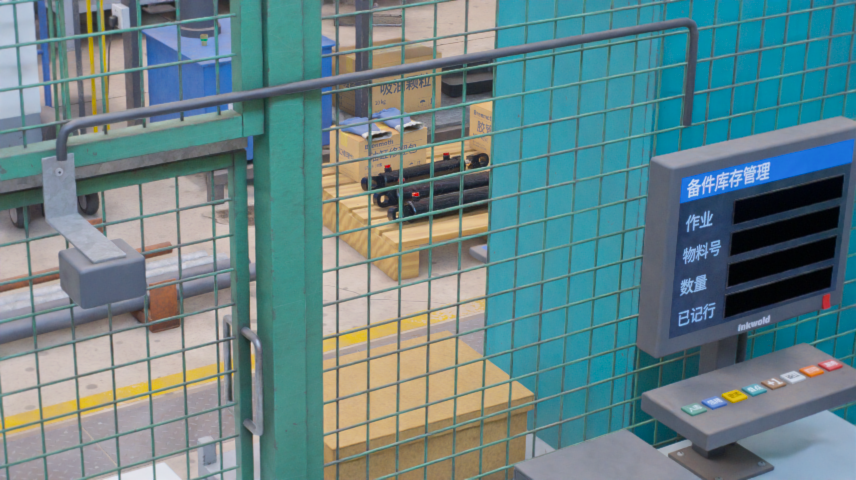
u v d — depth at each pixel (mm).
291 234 2169
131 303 5199
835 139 2487
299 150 2132
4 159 1925
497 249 3012
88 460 4479
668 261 2378
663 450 2693
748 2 2601
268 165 2120
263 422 2259
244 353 2259
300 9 2063
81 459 2185
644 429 2803
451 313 5382
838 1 2712
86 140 1981
